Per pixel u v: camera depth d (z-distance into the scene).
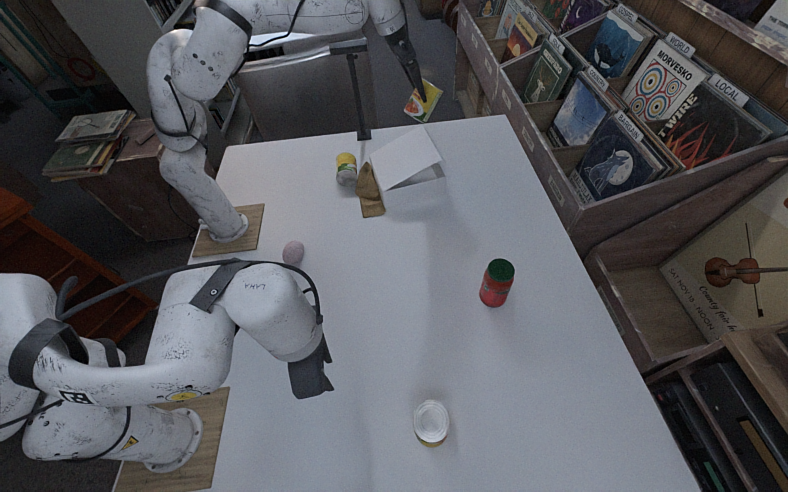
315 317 0.429
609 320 0.864
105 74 2.945
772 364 0.752
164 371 0.297
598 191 1.324
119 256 2.160
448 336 0.862
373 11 0.749
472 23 2.170
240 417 0.774
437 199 1.154
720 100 1.126
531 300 0.910
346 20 0.687
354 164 1.201
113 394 0.288
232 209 1.051
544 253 0.998
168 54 0.704
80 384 0.277
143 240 2.231
